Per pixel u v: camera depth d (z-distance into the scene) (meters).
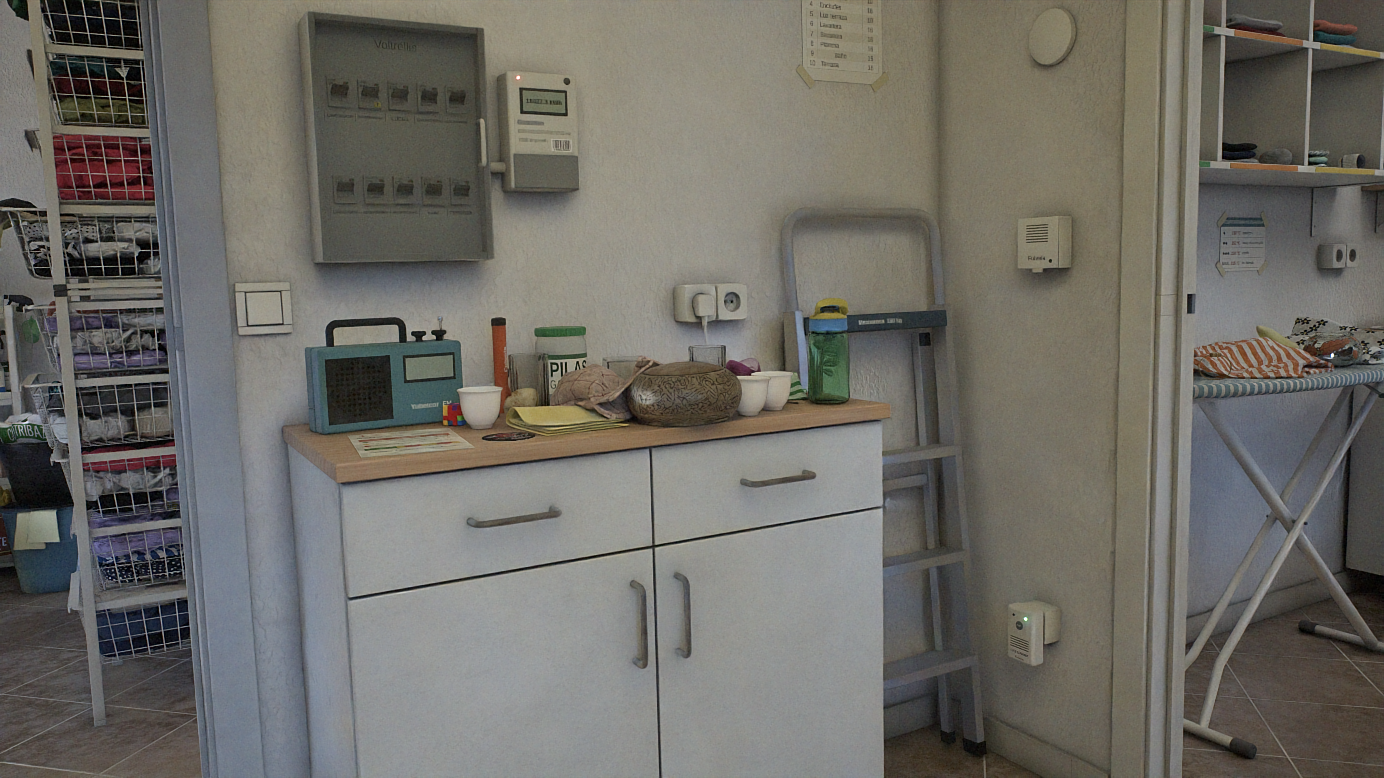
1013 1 2.095
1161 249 1.848
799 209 2.084
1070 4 1.976
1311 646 2.863
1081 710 2.083
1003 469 2.215
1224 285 2.874
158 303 2.547
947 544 2.382
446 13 1.742
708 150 2.017
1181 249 1.864
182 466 1.634
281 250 1.643
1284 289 3.018
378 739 1.362
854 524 1.737
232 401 1.614
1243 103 2.622
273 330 1.639
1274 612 3.109
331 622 1.432
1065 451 2.068
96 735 2.495
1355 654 2.797
